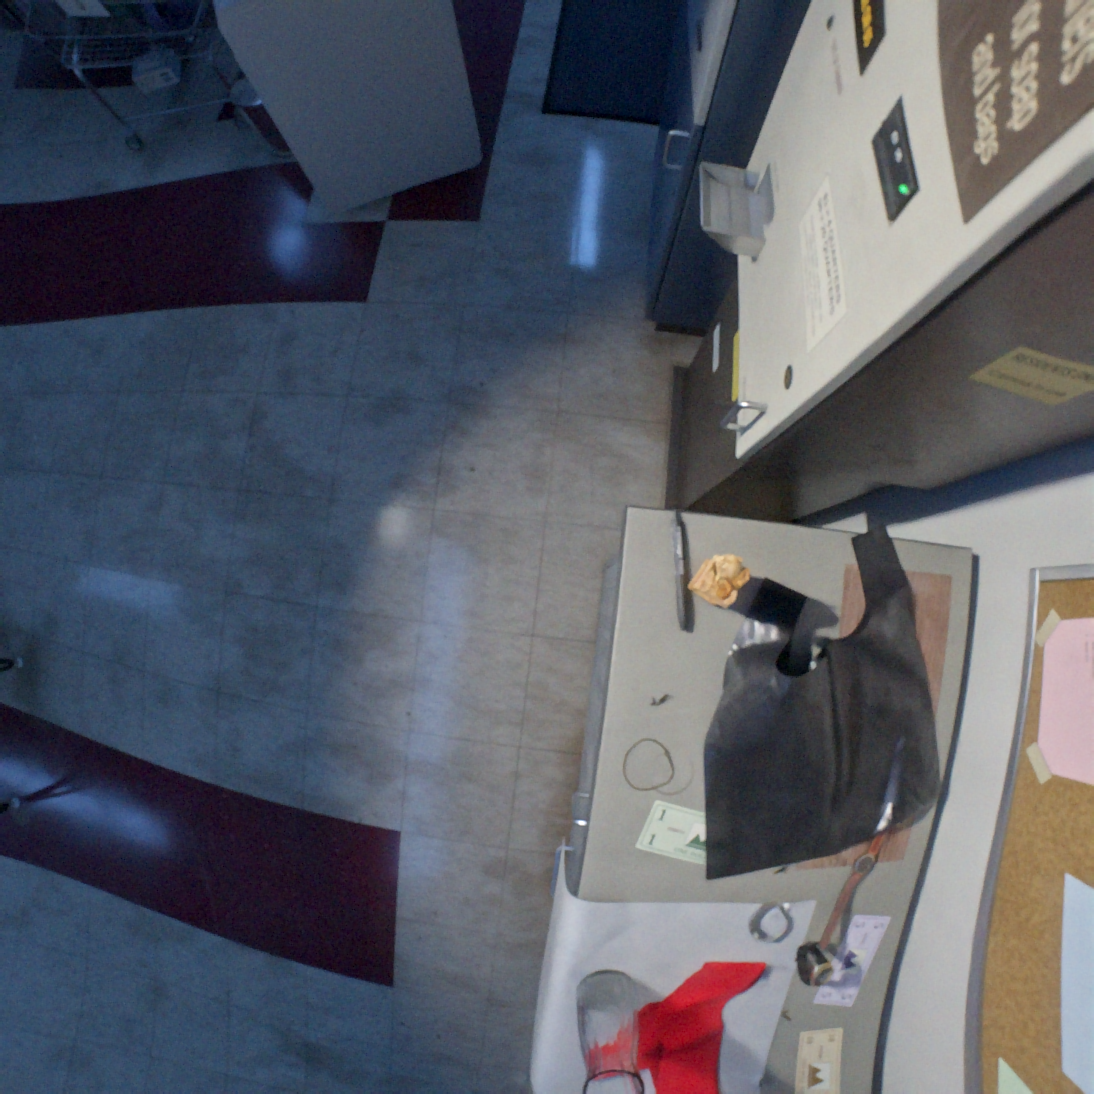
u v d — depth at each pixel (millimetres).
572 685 1596
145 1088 1515
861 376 474
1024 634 570
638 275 1698
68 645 1688
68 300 1829
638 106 1760
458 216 1749
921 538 878
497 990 1509
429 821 1578
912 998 602
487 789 1579
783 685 605
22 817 1637
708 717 683
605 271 1705
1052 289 264
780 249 643
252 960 1550
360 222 1768
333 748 1611
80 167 1906
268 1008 1528
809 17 473
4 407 1803
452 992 1514
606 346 1681
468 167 1746
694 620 695
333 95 1247
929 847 669
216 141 1860
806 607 689
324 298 1745
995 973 480
